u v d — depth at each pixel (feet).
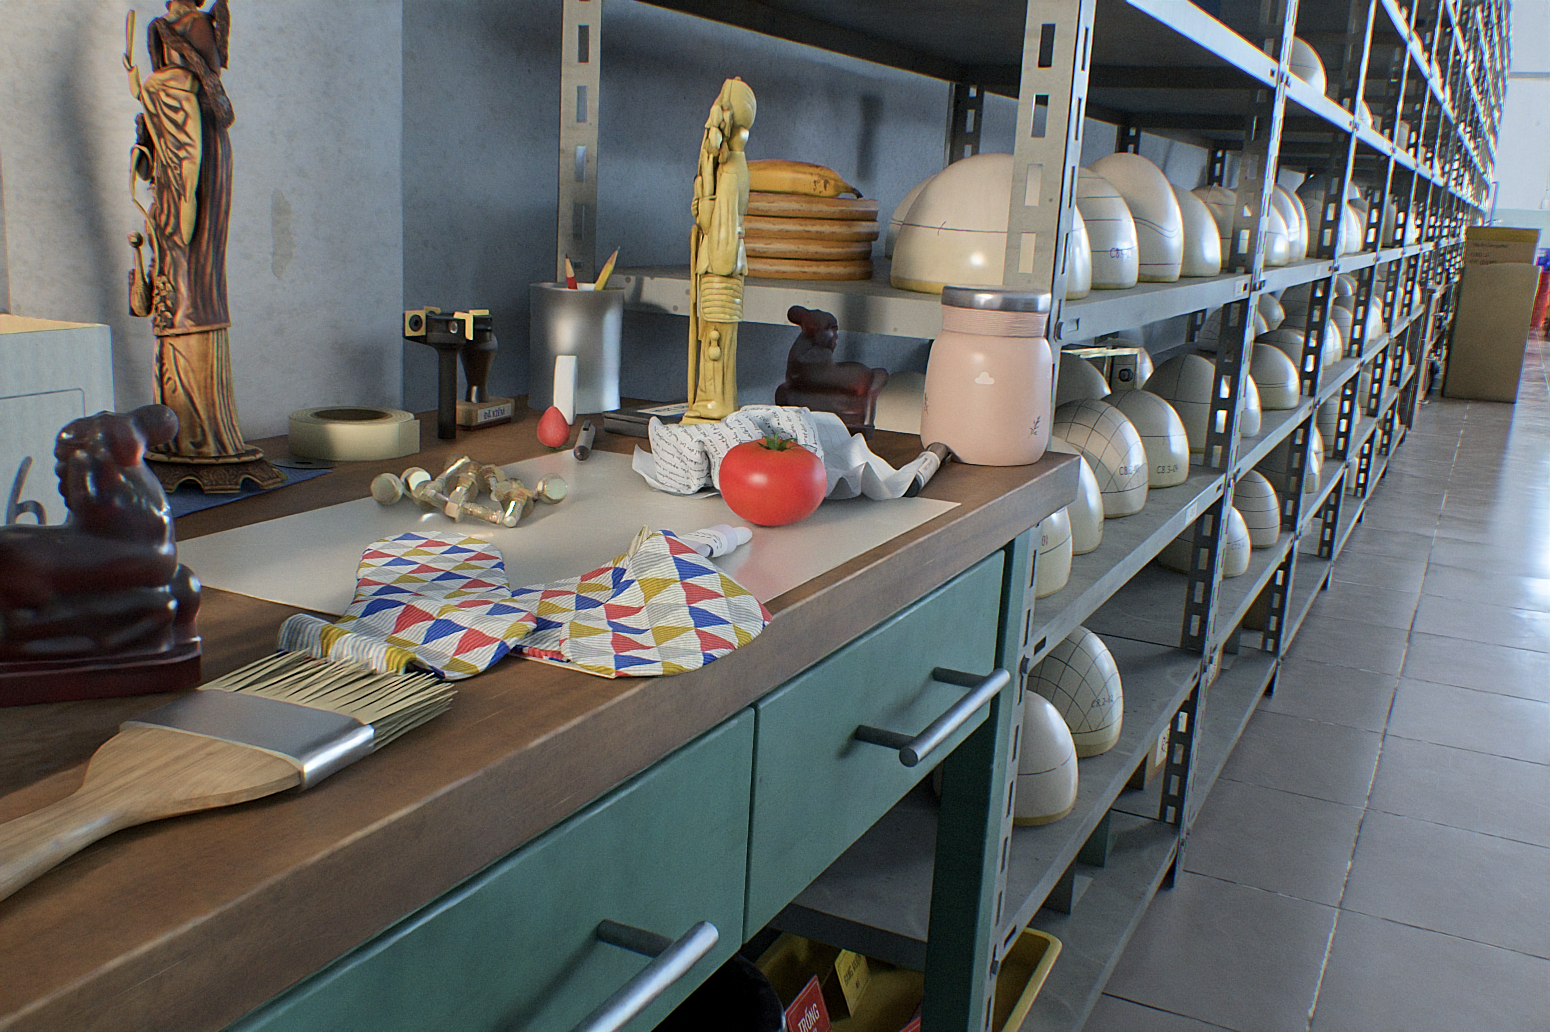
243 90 3.091
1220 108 9.054
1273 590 10.056
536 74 4.634
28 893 1.207
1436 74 17.370
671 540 2.086
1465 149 28.405
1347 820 8.047
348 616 1.899
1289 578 9.883
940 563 2.742
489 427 3.550
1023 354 3.328
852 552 2.482
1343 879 7.323
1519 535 15.748
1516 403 27.613
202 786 1.348
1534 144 69.692
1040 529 3.867
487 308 4.591
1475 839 7.884
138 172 2.660
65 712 1.602
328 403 3.459
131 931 1.156
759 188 4.633
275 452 3.106
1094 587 4.594
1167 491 6.162
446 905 1.655
